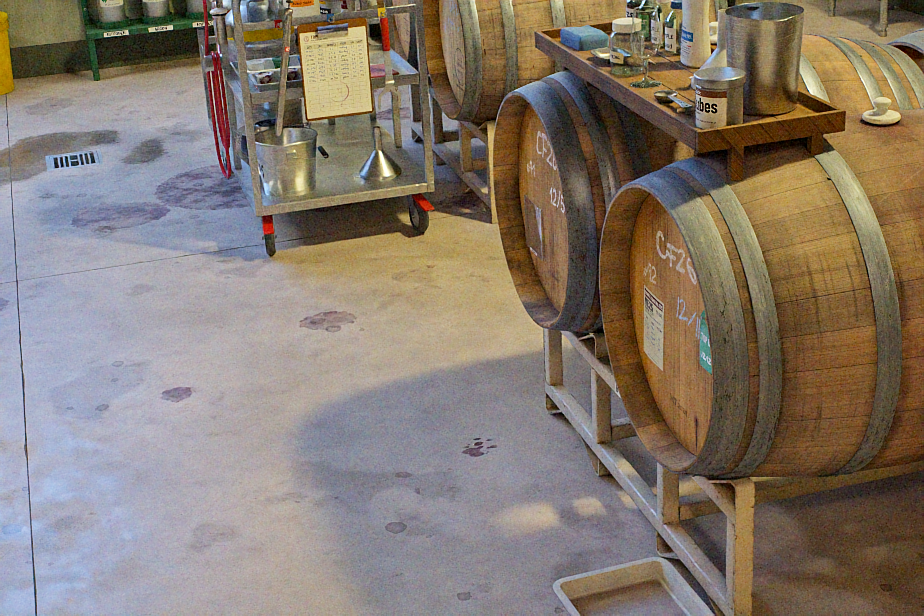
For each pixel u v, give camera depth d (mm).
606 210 3298
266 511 3602
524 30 4995
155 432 4011
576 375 4195
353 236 5316
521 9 4989
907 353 2679
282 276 5000
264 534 3506
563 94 3409
